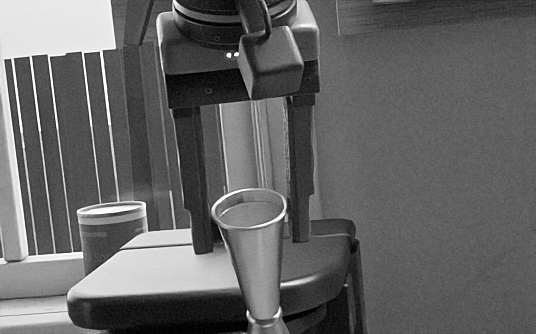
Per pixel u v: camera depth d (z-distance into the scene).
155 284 0.702
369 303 1.124
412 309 1.121
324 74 1.096
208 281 0.696
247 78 0.456
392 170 1.103
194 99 0.532
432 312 1.119
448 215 1.105
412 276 1.116
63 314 1.137
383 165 1.104
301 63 0.447
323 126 1.103
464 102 1.088
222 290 0.671
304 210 0.595
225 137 1.189
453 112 1.091
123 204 1.183
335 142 1.105
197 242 0.596
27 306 1.192
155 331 0.791
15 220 1.228
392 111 1.096
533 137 1.087
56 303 1.193
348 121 1.101
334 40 1.091
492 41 1.078
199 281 0.699
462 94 1.087
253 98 0.460
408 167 1.102
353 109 1.099
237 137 1.188
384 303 1.122
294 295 0.676
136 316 0.677
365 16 0.783
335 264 0.719
